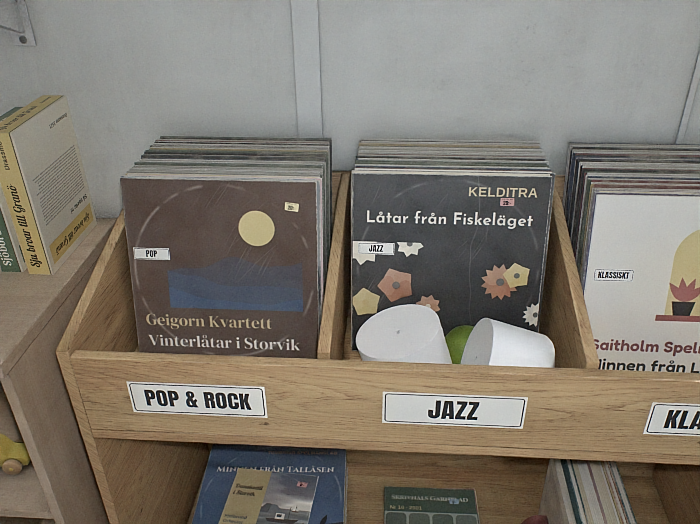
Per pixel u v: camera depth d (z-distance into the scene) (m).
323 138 1.182
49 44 1.159
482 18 1.087
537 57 1.113
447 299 1.107
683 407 0.896
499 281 1.091
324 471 1.471
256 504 1.394
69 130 1.189
